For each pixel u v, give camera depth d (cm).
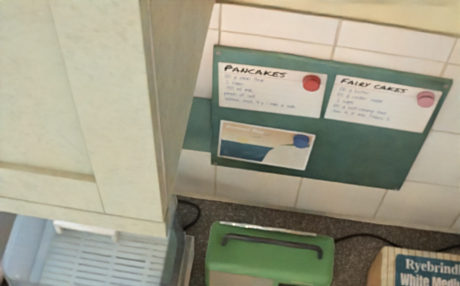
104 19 40.5
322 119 97.0
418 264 105.2
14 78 48.4
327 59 87.1
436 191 111.2
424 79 86.2
